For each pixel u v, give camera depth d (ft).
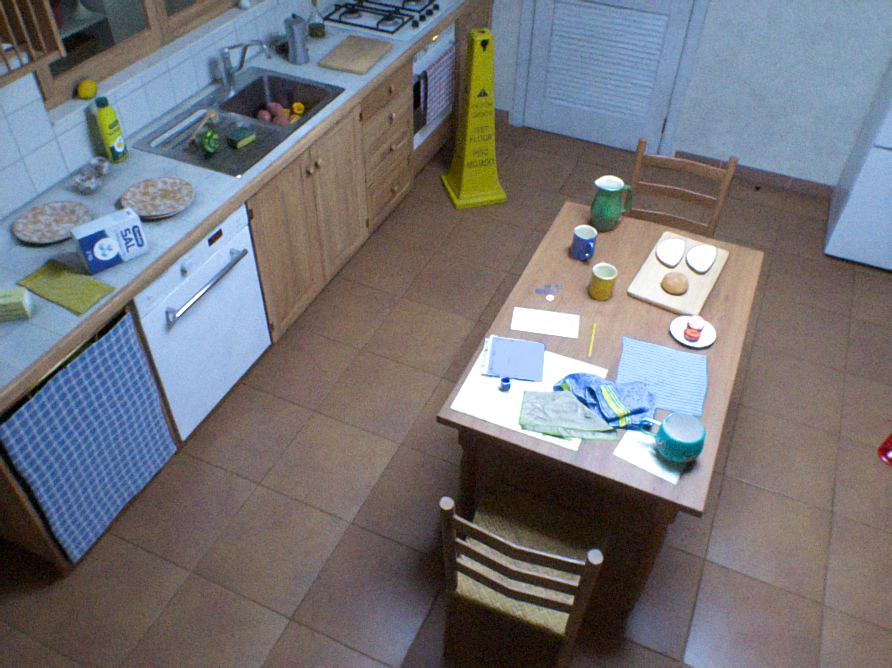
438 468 9.635
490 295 12.099
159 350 8.446
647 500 6.887
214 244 8.770
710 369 7.532
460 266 12.620
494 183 13.814
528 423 6.936
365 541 8.859
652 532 7.097
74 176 8.989
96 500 8.223
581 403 7.118
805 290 12.351
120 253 7.748
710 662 7.914
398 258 12.740
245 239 9.345
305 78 10.957
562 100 15.411
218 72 10.892
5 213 8.352
